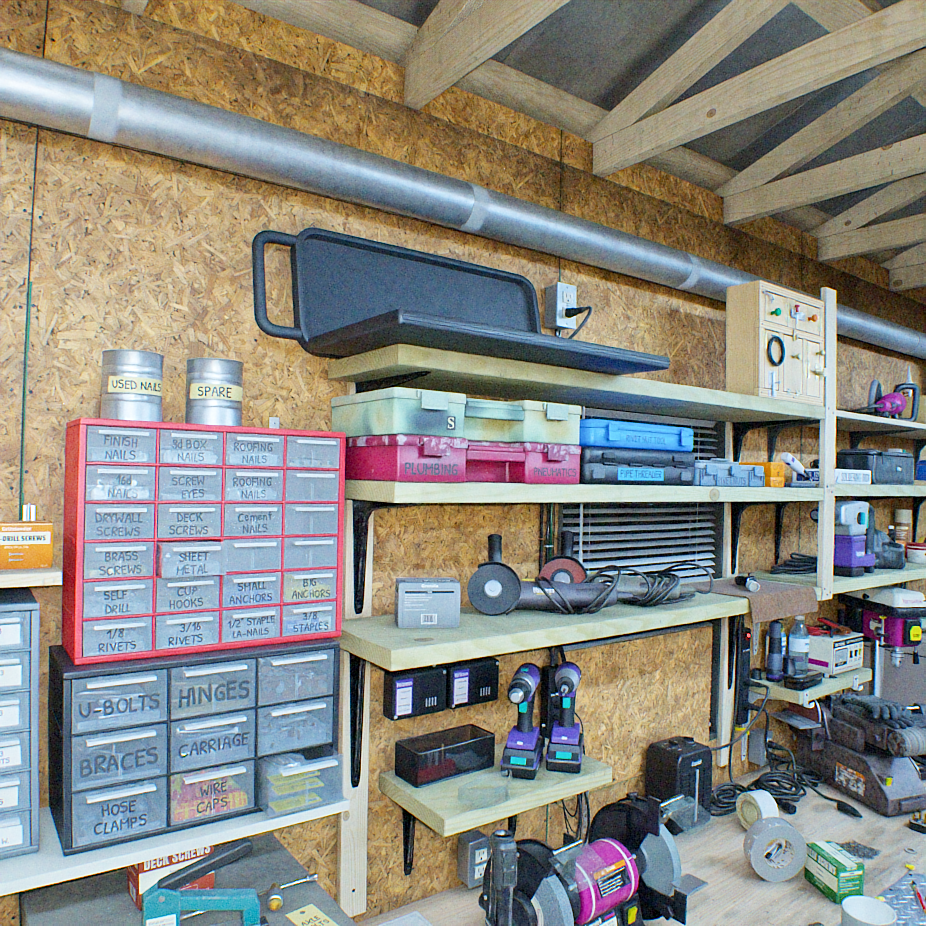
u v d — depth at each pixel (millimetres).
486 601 1616
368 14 1551
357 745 1537
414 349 1295
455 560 1722
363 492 1365
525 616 1608
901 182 2450
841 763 2268
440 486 1328
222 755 1208
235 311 1413
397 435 1266
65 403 1238
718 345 2324
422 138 1664
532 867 1368
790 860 1758
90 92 1141
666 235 2173
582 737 1709
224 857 1055
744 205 2281
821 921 1583
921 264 2946
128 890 1176
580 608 1686
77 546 1103
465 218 1605
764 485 1951
